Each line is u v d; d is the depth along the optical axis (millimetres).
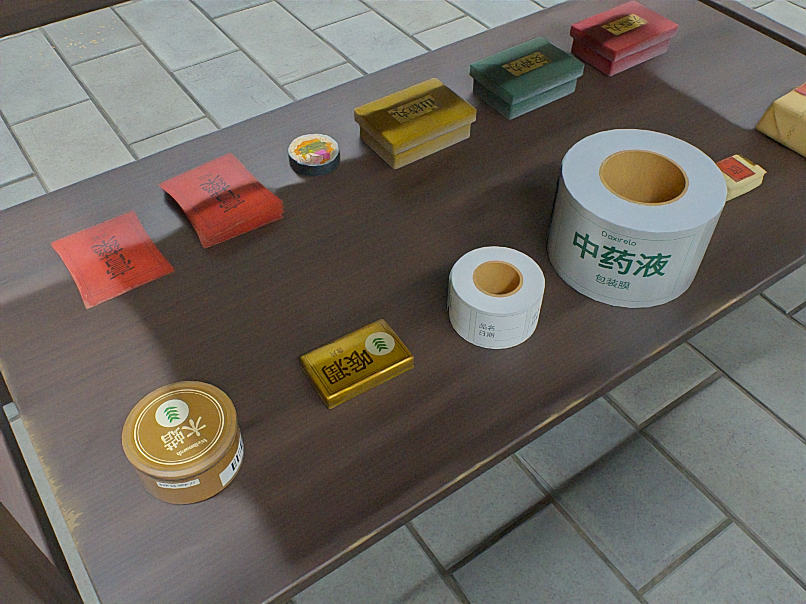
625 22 1021
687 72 1014
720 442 915
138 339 711
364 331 695
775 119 901
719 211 682
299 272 768
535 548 828
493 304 674
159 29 1558
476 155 895
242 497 604
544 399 667
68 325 722
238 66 1466
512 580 804
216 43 1523
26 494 607
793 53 1046
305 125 934
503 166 881
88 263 769
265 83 1427
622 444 913
